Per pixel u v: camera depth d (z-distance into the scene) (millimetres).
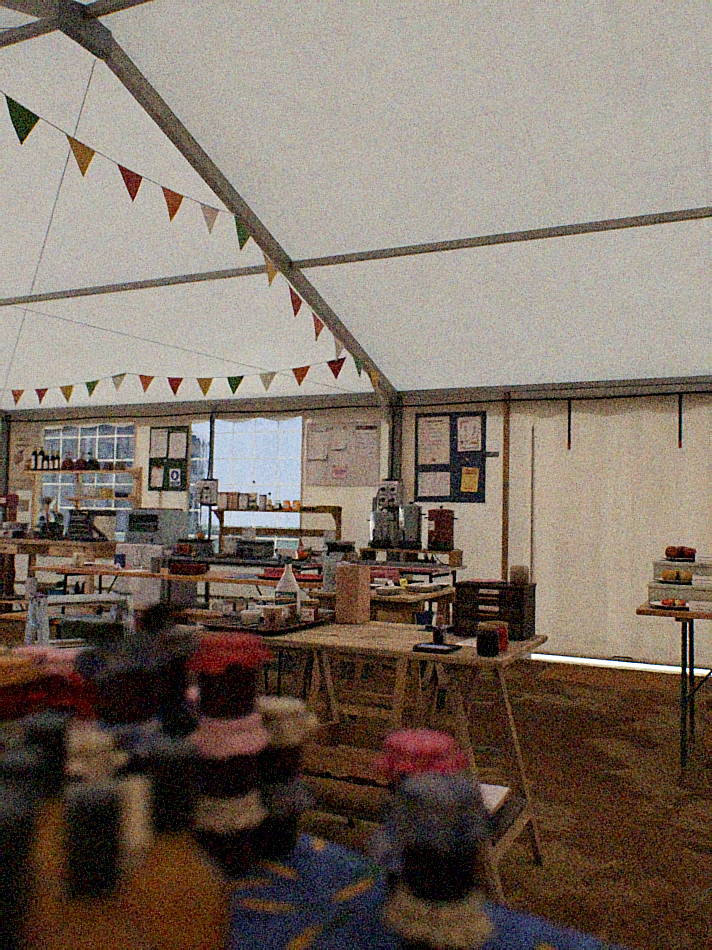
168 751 509
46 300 6689
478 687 5637
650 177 4435
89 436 9042
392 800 703
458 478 7169
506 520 6955
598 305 5632
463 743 2409
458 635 2817
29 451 9383
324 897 862
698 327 5705
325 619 3009
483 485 7069
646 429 6538
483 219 4997
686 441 6404
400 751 818
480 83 4000
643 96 3925
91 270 6275
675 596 3988
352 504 7617
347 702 5099
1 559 9438
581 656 6593
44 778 562
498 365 6684
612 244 5016
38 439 9335
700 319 5606
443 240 5265
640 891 2578
